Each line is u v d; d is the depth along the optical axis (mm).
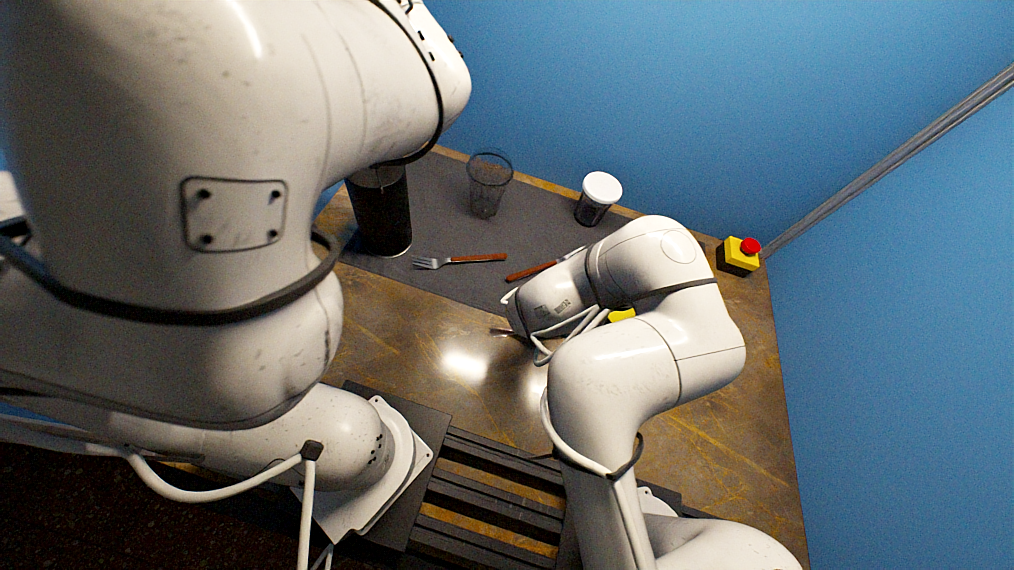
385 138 165
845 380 608
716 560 285
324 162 118
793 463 647
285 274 122
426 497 528
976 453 428
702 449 632
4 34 73
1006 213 474
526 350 672
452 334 664
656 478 595
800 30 542
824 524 566
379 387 595
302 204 116
